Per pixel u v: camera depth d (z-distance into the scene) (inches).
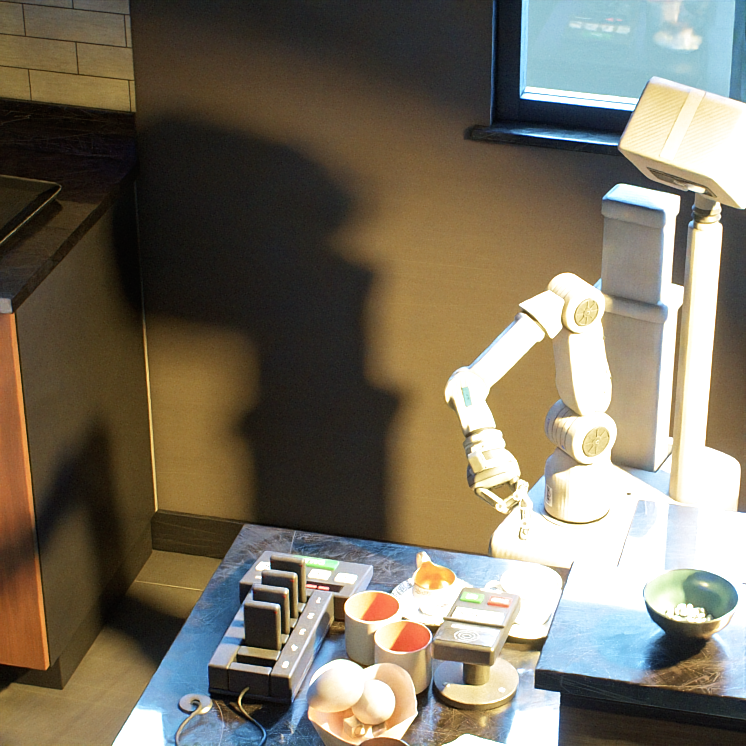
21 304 149.79
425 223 167.05
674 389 170.33
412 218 167.04
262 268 171.52
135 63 164.74
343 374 174.99
